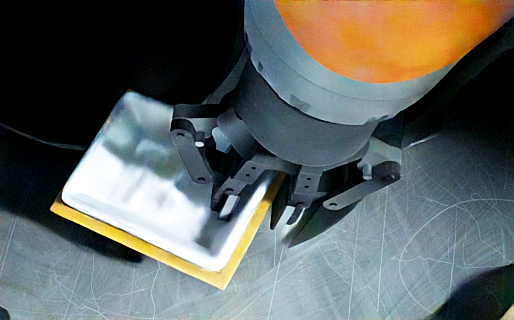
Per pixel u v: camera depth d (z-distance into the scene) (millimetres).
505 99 826
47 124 811
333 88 476
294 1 437
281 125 539
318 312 763
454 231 786
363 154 600
